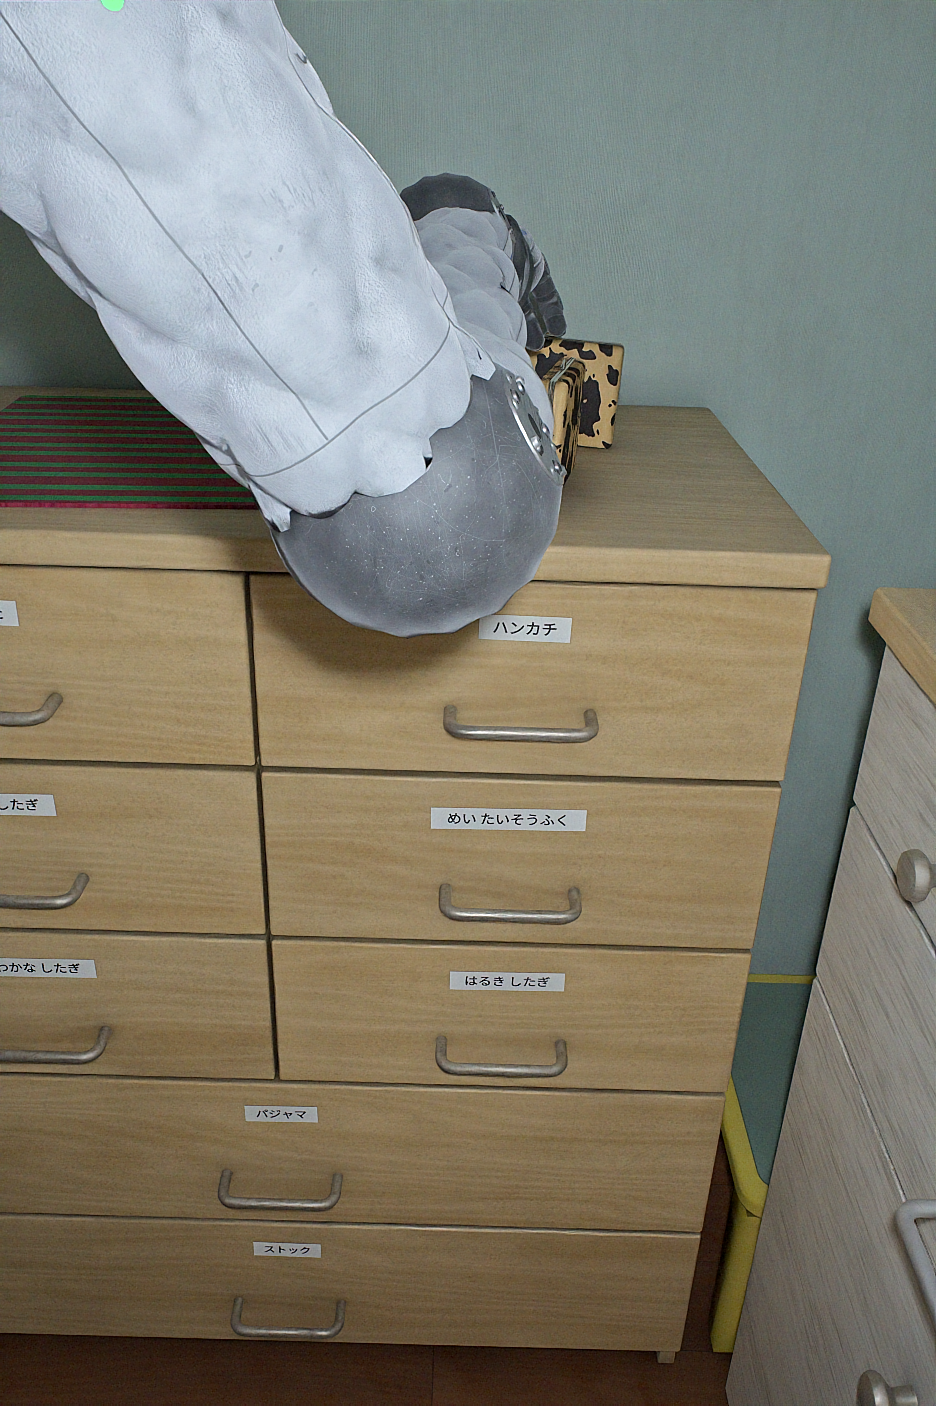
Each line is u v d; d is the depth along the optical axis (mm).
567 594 789
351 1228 1085
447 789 862
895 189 1081
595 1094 1004
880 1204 733
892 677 739
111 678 822
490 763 851
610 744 843
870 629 1287
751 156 1069
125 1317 1148
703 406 1175
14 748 849
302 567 341
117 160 254
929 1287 566
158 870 898
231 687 824
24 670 820
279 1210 1074
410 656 812
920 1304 667
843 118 1054
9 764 858
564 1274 1112
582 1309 1135
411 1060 987
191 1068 993
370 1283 1121
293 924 921
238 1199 1021
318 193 273
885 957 737
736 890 901
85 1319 1150
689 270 1115
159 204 260
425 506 317
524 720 834
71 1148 1040
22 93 244
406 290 297
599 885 901
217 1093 1007
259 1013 964
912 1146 685
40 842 887
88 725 840
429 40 1029
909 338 1143
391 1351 1211
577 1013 961
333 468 306
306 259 275
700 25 1022
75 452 933
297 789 863
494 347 422
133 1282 1123
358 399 299
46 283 1127
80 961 940
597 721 816
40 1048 985
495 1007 959
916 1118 681
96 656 814
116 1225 1086
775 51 1030
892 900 728
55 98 242
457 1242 1092
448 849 886
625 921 916
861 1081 773
